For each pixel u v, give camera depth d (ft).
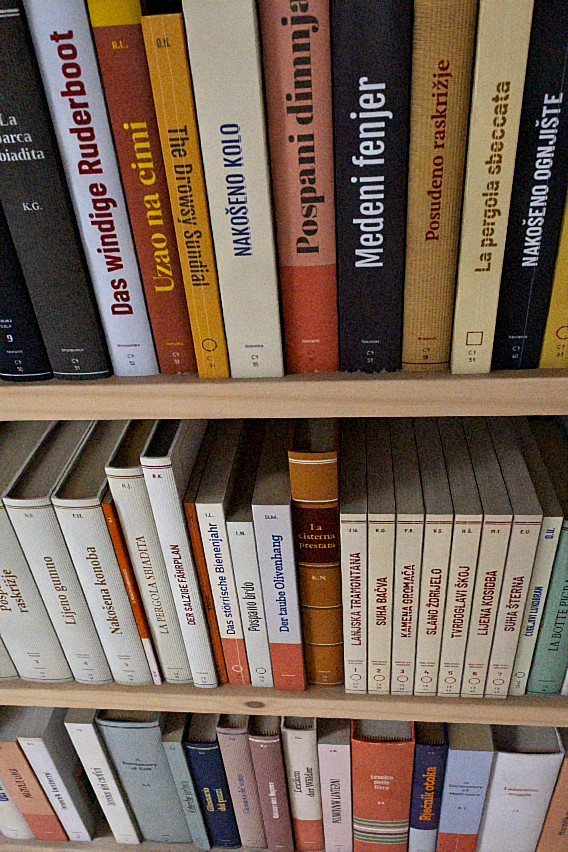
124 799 2.292
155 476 1.426
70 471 1.590
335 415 1.274
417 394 1.232
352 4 0.921
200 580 1.627
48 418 1.337
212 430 1.721
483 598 1.551
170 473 1.422
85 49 0.989
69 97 1.025
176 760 2.085
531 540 1.437
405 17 0.928
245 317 1.196
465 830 2.196
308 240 1.122
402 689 1.774
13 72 1.001
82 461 1.624
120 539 1.554
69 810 2.345
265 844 2.391
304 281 1.164
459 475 1.523
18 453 1.685
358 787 2.101
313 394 1.252
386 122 1.002
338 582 1.597
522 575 1.499
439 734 1.981
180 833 2.395
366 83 0.974
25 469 1.608
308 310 1.195
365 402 1.252
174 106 1.006
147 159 1.071
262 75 1.002
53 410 1.325
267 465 1.568
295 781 2.129
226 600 1.655
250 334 1.215
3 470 1.628
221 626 1.715
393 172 1.043
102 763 2.143
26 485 1.559
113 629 1.735
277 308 1.183
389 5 0.918
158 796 2.250
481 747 1.937
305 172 1.060
